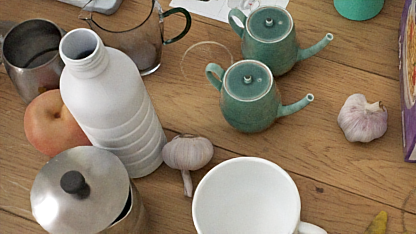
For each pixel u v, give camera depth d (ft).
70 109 1.747
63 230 1.709
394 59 2.337
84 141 2.088
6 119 2.314
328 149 2.188
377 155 2.168
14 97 2.355
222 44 2.410
